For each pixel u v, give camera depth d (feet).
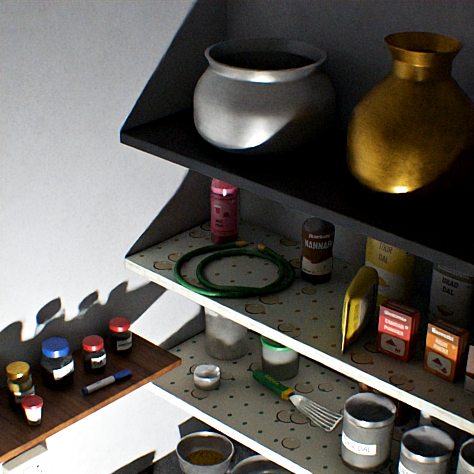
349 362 7.375
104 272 8.669
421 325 7.836
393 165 6.738
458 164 6.735
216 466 9.509
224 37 8.887
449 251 6.477
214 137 7.692
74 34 7.655
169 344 9.591
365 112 6.875
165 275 8.507
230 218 8.878
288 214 9.071
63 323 8.486
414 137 6.645
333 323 7.856
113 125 8.240
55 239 8.144
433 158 6.665
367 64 7.976
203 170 7.757
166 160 8.820
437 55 6.599
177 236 9.150
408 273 7.855
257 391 8.990
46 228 8.039
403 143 6.666
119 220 8.616
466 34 7.282
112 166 8.369
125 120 8.321
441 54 6.598
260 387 9.045
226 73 7.561
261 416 8.661
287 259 8.785
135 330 9.179
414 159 6.675
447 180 6.753
